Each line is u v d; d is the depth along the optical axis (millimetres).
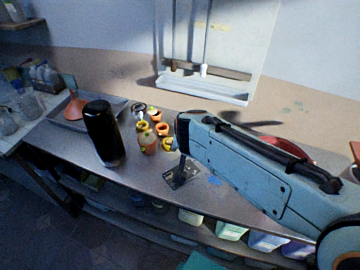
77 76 1027
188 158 736
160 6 614
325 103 651
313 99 661
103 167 695
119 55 837
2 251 1151
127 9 670
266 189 138
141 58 813
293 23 520
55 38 881
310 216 105
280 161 129
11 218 1315
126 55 826
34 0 761
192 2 572
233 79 721
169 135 820
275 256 786
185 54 718
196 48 686
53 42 905
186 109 929
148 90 927
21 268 1088
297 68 610
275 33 562
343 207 88
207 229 890
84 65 950
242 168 160
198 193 632
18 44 1006
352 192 98
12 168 1417
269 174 134
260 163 142
